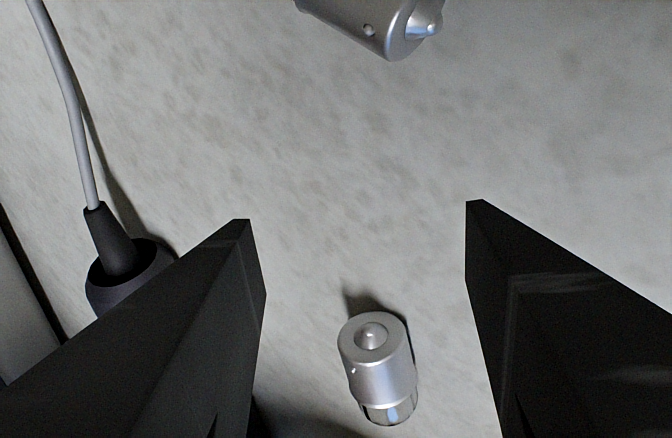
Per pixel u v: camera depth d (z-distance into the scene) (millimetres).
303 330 217
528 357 54
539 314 51
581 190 125
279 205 184
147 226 238
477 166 136
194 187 204
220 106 173
